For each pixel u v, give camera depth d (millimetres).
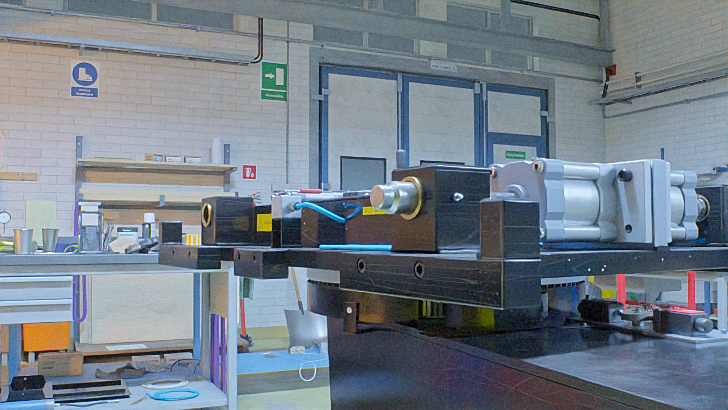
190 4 6046
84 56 5849
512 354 785
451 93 7490
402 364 1054
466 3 7695
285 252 1119
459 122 7521
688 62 7225
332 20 6671
